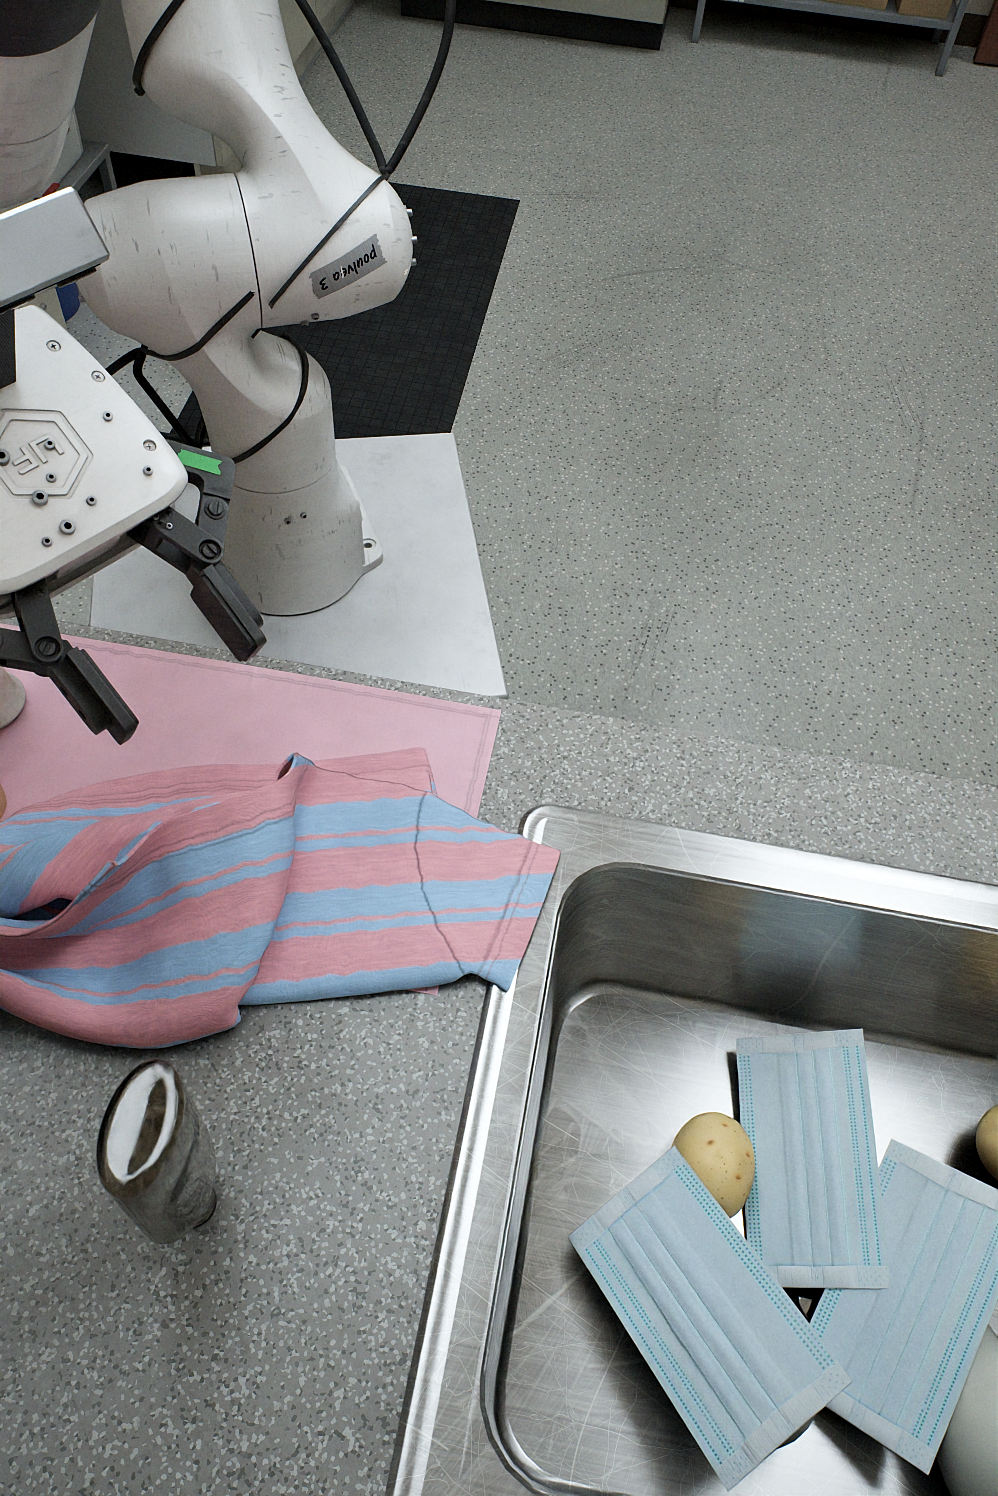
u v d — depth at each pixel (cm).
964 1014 84.1
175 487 46.0
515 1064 68.1
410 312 271.8
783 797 81.5
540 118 339.4
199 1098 66.1
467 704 85.0
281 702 84.2
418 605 108.8
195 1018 66.1
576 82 355.6
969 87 369.6
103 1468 55.0
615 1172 81.3
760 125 344.6
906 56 381.8
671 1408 72.5
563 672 206.6
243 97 77.2
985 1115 81.4
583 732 84.1
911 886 77.2
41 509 43.5
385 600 109.0
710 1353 68.5
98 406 45.2
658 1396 72.9
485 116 338.2
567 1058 86.3
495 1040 68.8
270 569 103.6
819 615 219.1
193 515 114.7
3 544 42.7
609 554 226.2
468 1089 67.0
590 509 234.1
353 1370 58.1
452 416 249.7
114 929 70.7
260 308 83.8
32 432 43.9
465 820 77.1
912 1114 85.1
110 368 92.2
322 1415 56.8
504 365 262.8
